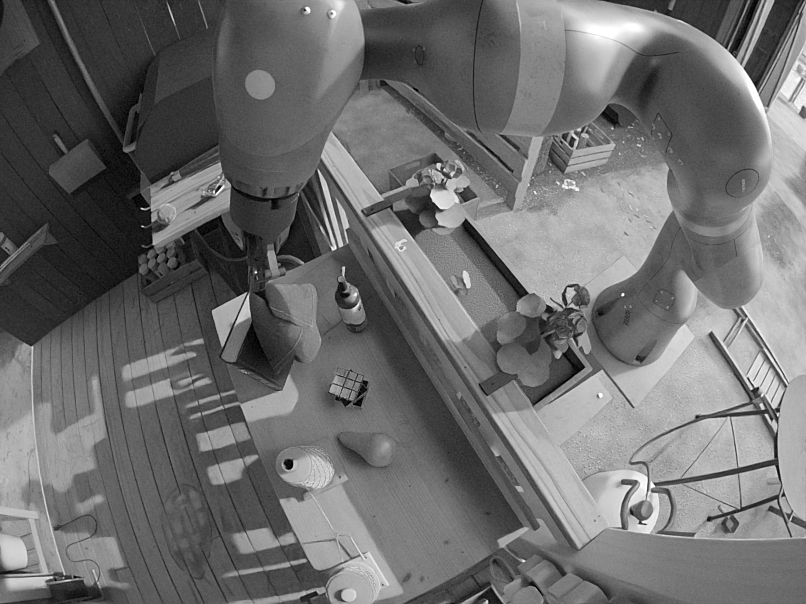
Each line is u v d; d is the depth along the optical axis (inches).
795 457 22.18
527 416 21.18
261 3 6.60
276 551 44.20
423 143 87.38
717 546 8.23
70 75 30.42
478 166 83.00
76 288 59.47
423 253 29.62
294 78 8.29
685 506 44.70
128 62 36.03
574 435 52.74
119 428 52.02
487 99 8.92
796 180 94.41
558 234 72.66
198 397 55.94
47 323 58.90
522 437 20.56
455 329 24.15
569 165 80.23
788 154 105.54
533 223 74.06
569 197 78.27
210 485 48.65
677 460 49.00
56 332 61.51
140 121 27.33
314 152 11.61
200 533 44.45
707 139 8.16
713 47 7.43
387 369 29.72
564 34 7.36
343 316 28.57
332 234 55.80
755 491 43.22
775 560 4.98
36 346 59.40
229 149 10.41
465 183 30.20
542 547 21.20
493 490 24.81
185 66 30.41
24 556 30.50
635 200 78.73
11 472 42.68
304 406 28.14
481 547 22.67
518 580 19.58
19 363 56.74
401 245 27.55
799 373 54.05
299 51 7.68
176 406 55.02
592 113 9.15
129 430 52.04
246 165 10.73
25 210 39.23
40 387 54.32
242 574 41.80
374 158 84.54
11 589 19.49
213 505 47.05
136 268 67.64
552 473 19.37
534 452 20.07
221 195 30.48
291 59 7.80
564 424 53.26
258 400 28.30
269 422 27.41
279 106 8.94
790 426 24.06
